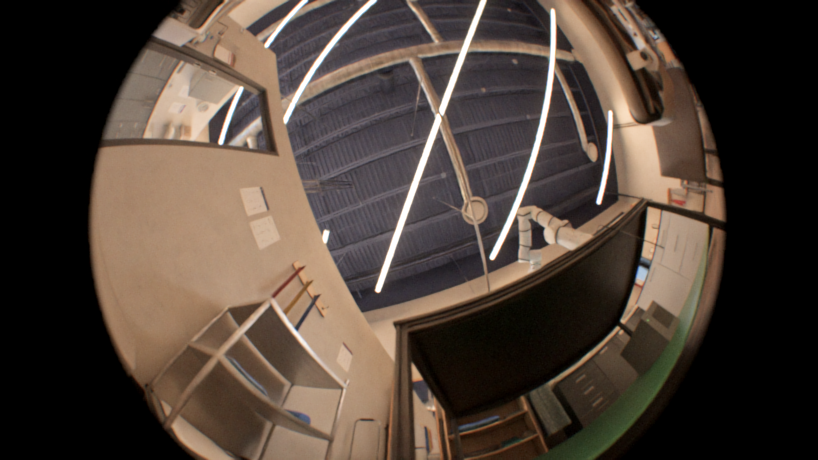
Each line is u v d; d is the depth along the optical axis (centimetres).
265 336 60.0
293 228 155.3
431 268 566.4
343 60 408.5
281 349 61.7
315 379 67.1
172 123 81.7
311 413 69.7
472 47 277.9
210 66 46.2
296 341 59.5
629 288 67.7
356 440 80.1
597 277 61.8
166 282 27.1
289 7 236.8
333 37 380.2
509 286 59.2
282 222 140.9
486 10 335.7
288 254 136.6
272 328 58.3
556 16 193.4
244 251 89.3
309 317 131.0
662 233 54.5
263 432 29.0
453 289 424.0
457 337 64.1
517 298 55.7
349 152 486.7
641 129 174.4
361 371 161.1
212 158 69.3
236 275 76.5
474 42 270.2
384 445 100.0
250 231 99.7
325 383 67.7
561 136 468.8
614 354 67.3
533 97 441.1
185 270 41.1
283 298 111.3
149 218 21.9
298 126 444.7
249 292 82.2
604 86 241.2
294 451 32.1
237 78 85.3
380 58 284.4
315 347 118.8
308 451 39.3
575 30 178.2
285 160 165.8
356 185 508.6
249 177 107.7
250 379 30.5
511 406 119.8
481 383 75.6
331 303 173.8
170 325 20.8
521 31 358.3
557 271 54.2
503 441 74.0
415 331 57.2
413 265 471.6
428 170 502.9
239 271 80.0
